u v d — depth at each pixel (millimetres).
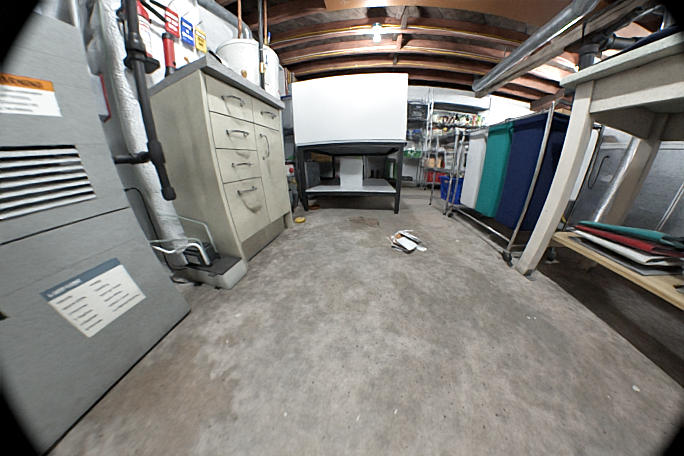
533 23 745
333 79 1039
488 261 710
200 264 545
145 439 126
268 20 1056
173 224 597
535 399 192
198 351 318
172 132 432
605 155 700
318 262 765
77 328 141
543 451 116
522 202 620
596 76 211
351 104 1114
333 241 973
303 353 360
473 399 230
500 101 2327
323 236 1042
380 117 1131
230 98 483
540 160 476
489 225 1188
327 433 203
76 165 149
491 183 844
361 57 1984
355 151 2146
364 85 1036
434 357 335
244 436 181
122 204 245
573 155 343
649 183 437
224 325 410
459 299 508
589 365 202
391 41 1571
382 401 256
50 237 117
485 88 2077
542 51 978
